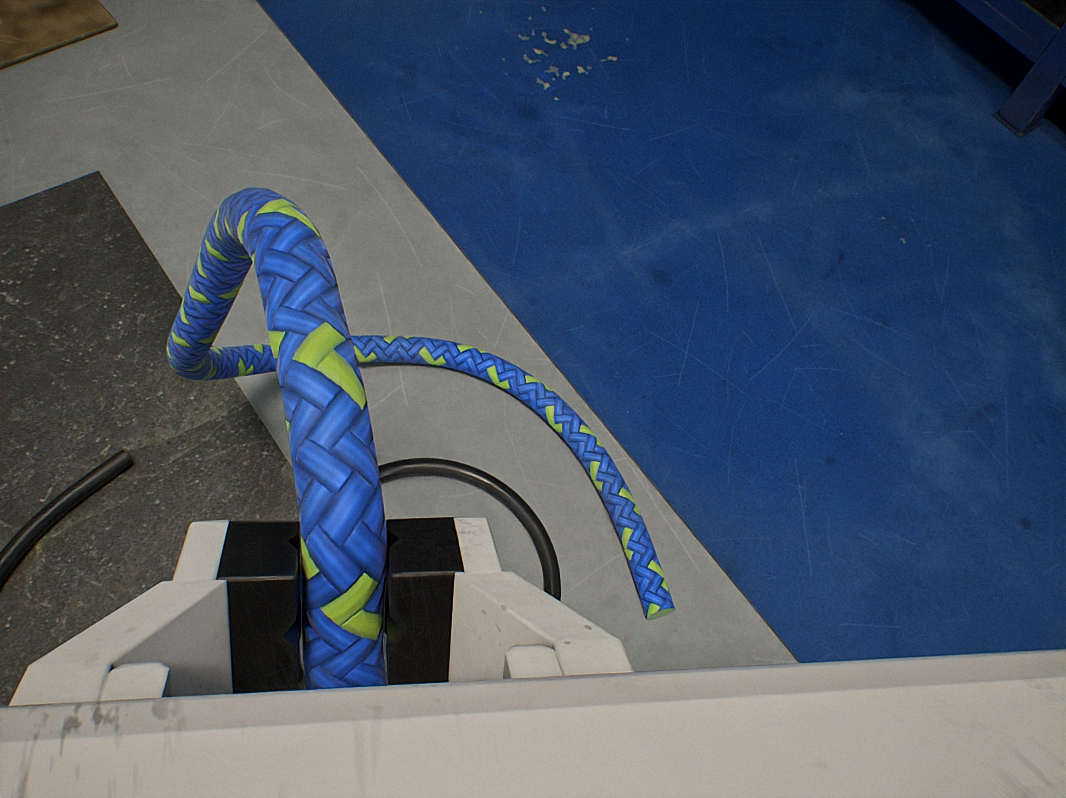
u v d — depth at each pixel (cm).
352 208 42.3
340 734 7.5
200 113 44.0
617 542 35.7
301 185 42.6
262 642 11.5
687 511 126.0
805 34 181.3
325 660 12.3
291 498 34.8
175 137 43.1
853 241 155.1
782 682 8.7
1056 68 162.6
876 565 125.6
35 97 43.2
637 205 153.0
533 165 154.5
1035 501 133.9
